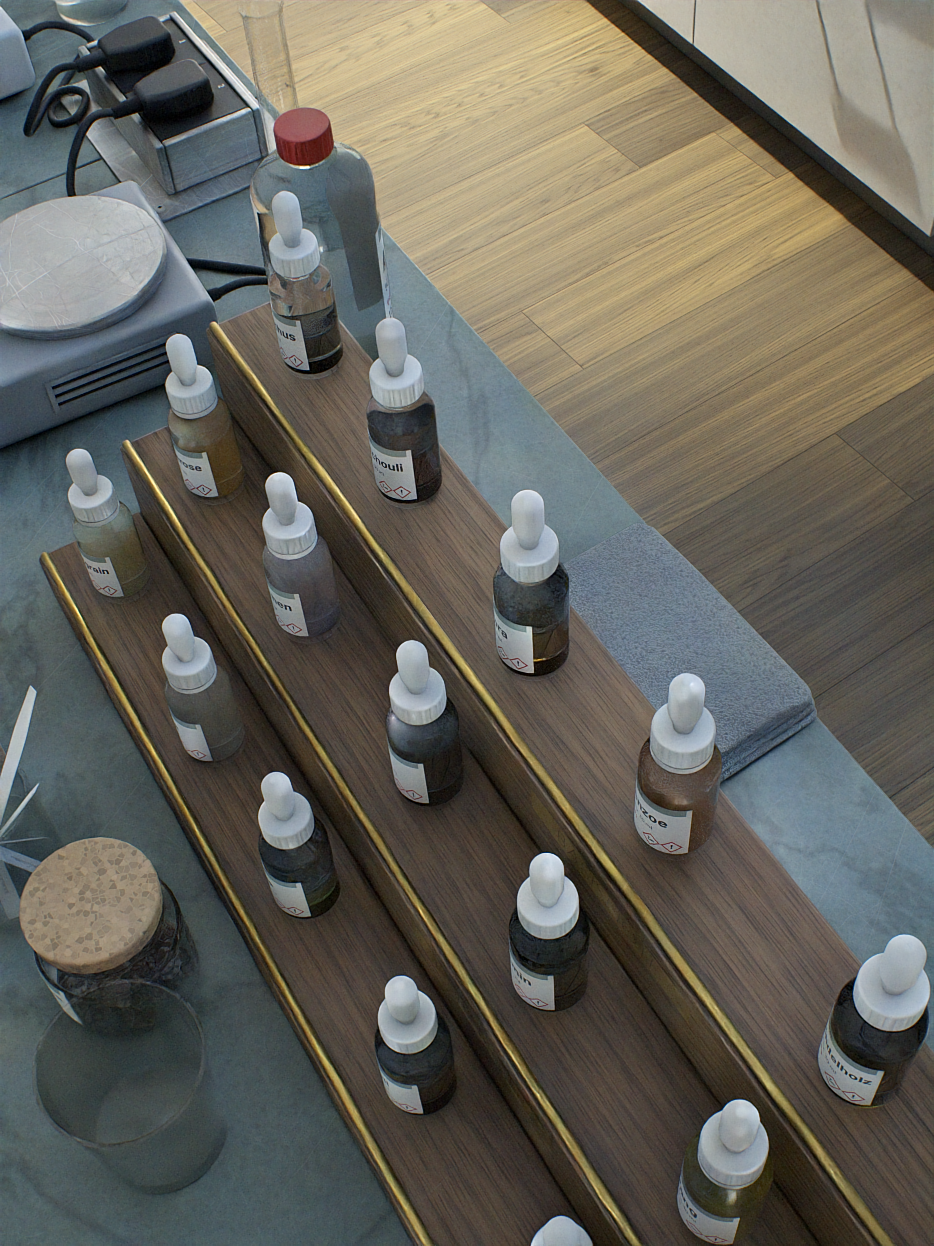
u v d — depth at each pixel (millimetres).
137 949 715
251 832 797
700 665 858
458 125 2696
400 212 2566
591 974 681
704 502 2157
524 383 2315
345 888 775
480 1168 689
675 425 2246
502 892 708
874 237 2461
